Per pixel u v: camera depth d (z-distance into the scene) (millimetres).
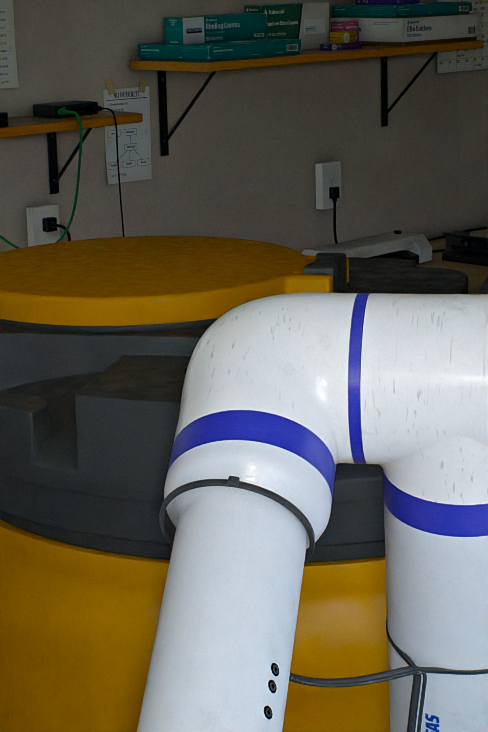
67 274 2300
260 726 963
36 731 2106
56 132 3689
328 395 1114
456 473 1124
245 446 1068
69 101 3605
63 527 2010
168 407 1901
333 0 4259
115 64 3779
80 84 3716
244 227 4152
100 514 1976
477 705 1207
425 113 4588
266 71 4126
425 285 2400
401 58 4482
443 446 1118
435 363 1102
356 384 1111
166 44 3742
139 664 1990
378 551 1975
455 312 1120
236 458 1063
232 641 986
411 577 1181
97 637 2012
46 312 2156
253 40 3833
